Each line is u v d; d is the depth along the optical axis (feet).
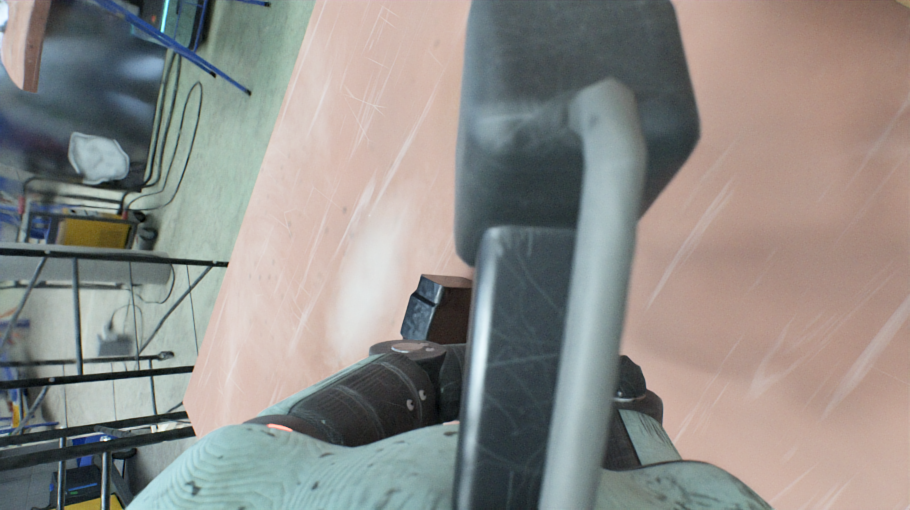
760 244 0.789
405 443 0.224
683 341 0.859
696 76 0.869
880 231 0.692
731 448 0.800
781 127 0.779
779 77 0.784
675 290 0.873
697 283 0.849
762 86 0.800
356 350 1.477
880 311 0.687
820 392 0.727
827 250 0.731
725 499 0.222
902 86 0.685
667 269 0.884
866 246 0.701
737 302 0.806
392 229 1.397
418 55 1.365
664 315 0.883
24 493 12.794
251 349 1.924
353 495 0.181
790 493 0.745
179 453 9.539
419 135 1.344
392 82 1.434
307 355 1.655
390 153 1.422
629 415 0.434
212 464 0.216
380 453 0.216
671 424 0.865
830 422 0.717
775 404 0.764
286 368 1.741
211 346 2.175
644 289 0.909
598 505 0.177
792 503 0.742
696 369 0.842
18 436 4.580
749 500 0.223
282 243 1.808
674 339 0.869
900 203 0.680
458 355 0.481
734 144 0.822
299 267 1.720
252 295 1.943
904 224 0.676
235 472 0.213
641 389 0.481
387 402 0.368
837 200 0.726
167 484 0.213
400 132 1.398
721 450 0.810
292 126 1.807
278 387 1.770
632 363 0.494
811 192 0.748
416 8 1.381
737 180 0.816
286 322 1.758
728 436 0.804
